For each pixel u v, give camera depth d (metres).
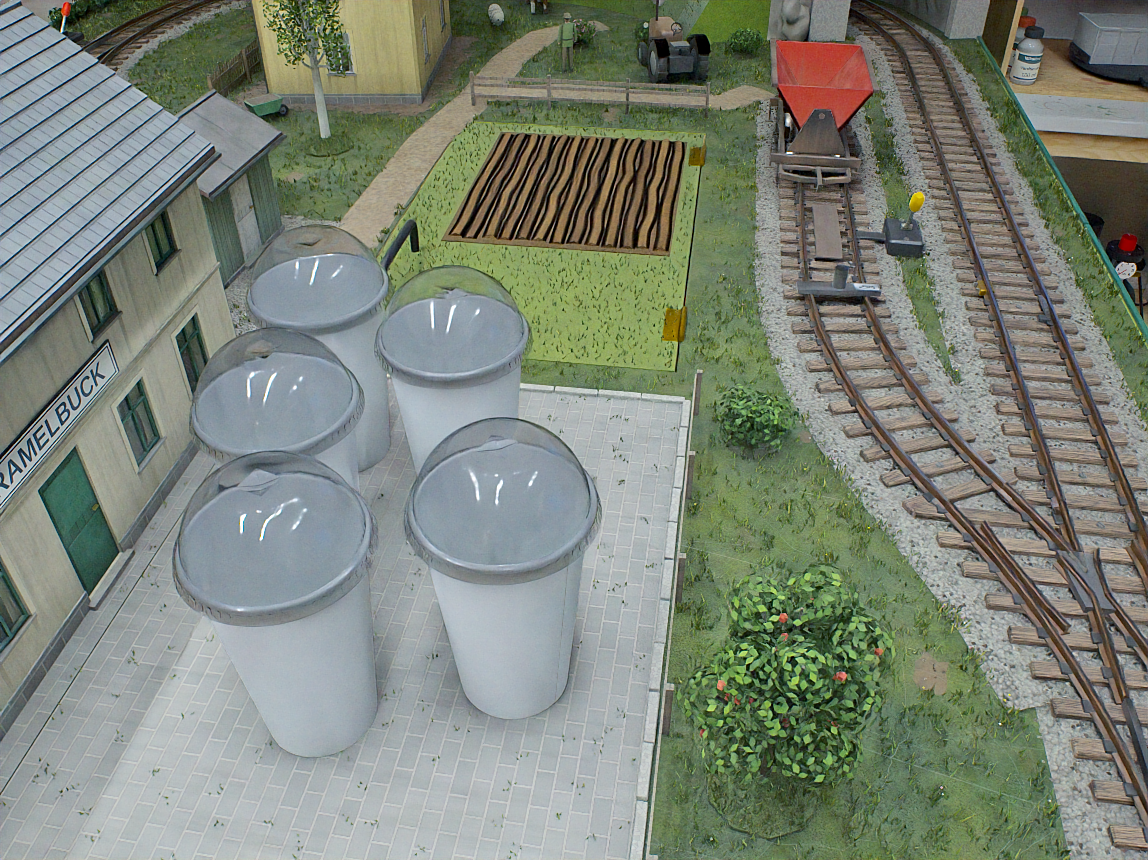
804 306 0.842
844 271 0.829
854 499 0.665
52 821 0.483
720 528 0.643
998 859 0.464
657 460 0.698
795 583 0.606
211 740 0.521
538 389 0.761
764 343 0.812
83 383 0.566
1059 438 0.706
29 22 0.617
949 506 0.637
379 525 0.649
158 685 0.549
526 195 1.032
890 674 0.550
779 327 0.829
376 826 0.482
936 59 1.354
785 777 0.488
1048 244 0.940
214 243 0.864
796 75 1.103
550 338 0.824
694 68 1.293
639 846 0.469
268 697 0.473
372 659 0.506
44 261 0.521
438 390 0.561
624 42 1.444
